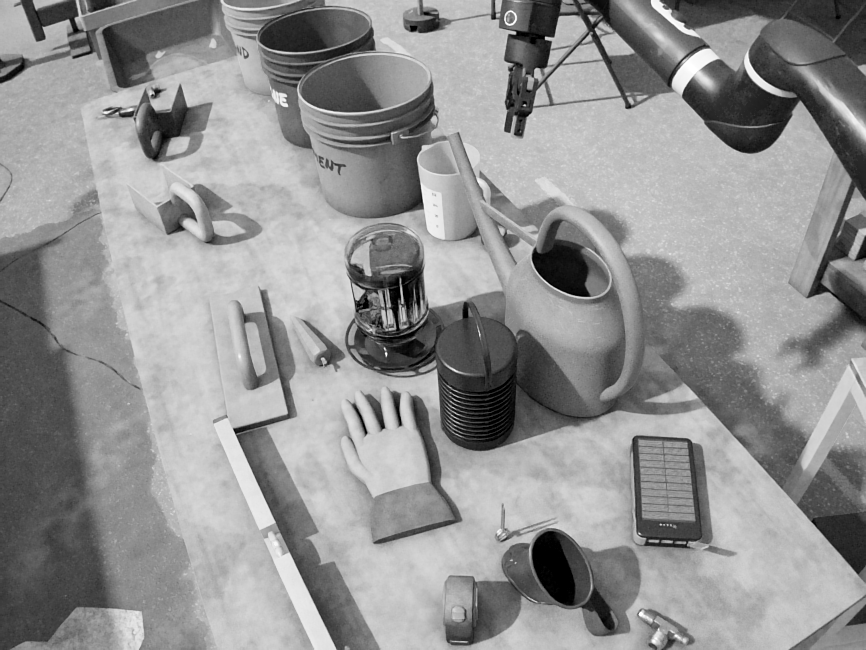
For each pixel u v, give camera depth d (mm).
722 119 1081
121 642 1648
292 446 1052
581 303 941
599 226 883
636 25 1155
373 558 923
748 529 911
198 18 2865
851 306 2172
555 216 934
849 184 1974
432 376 1128
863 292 2109
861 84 870
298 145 1611
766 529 908
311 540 945
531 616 856
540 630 842
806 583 851
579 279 1090
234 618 874
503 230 1310
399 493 963
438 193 1270
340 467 1023
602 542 917
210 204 1484
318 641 798
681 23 1131
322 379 1137
